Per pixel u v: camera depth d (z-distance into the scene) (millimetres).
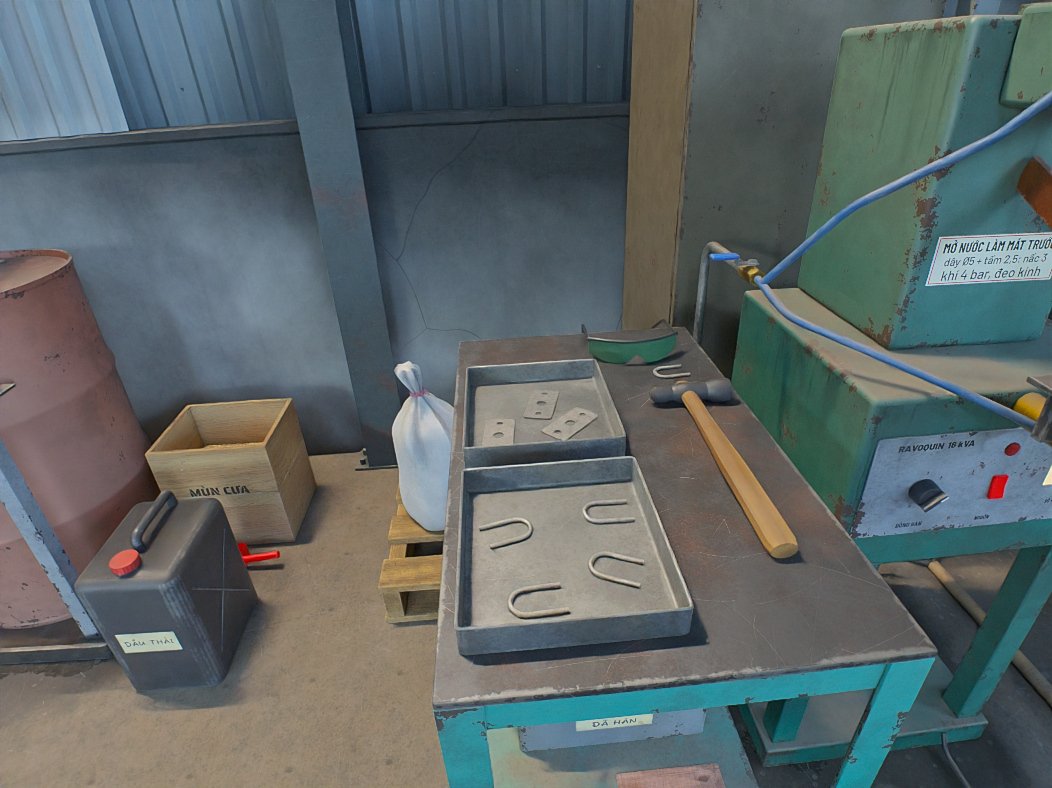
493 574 558
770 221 1248
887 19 1073
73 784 1160
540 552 582
